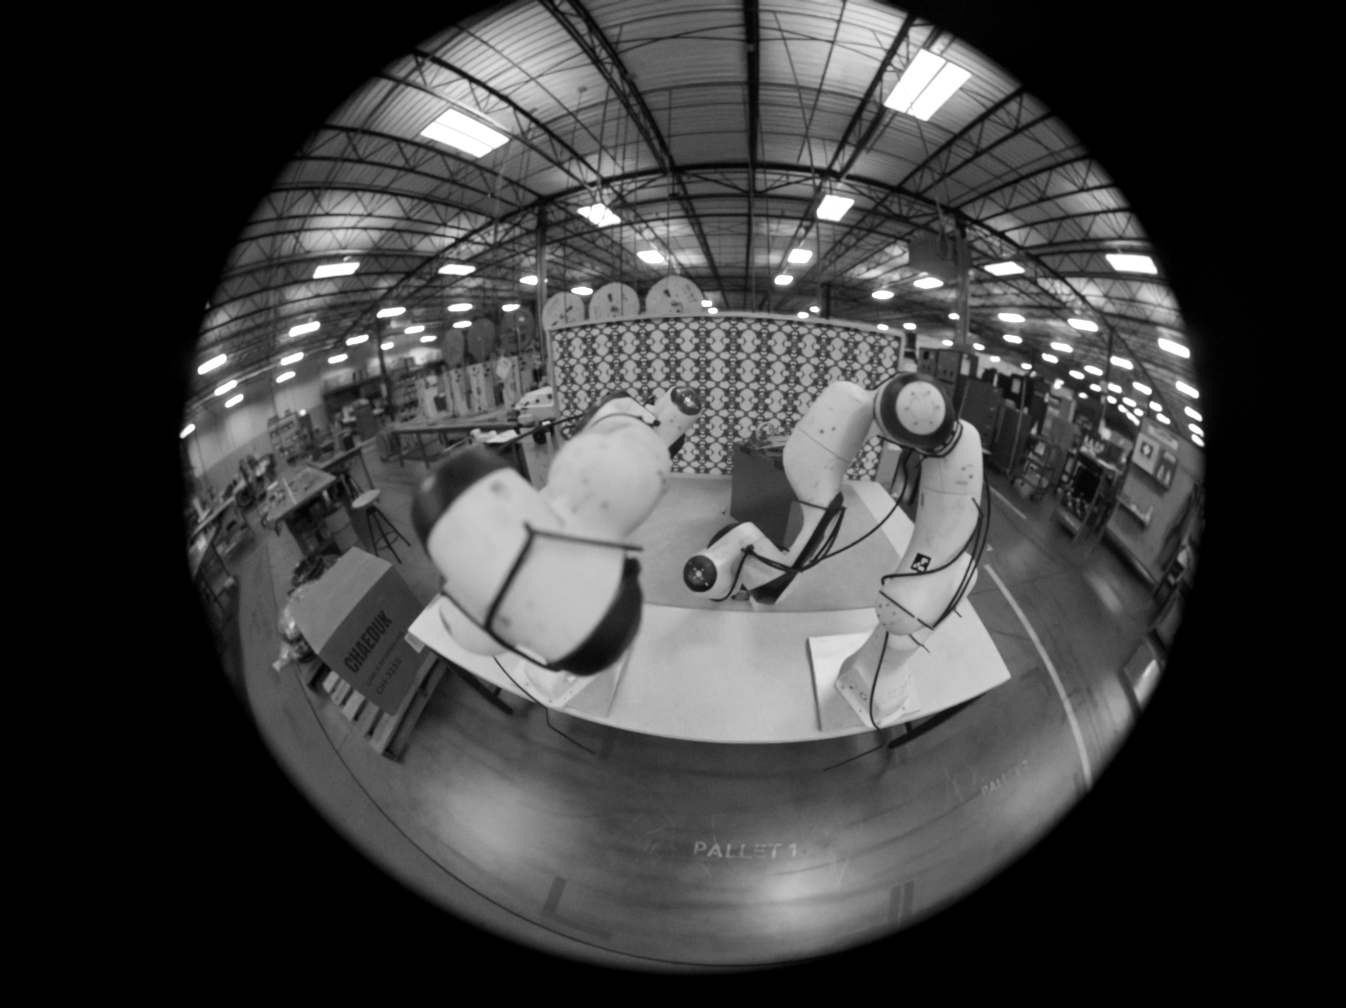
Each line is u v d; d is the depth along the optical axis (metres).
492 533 0.154
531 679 0.473
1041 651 0.687
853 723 0.407
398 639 0.771
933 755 0.551
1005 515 2.155
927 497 0.349
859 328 1.147
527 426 1.752
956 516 0.304
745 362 1.324
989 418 3.062
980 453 0.288
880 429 0.393
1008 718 0.481
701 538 1.092
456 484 0.150
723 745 0.864
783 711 0.482
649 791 0.655
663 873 0.289
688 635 0.700
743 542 0.516
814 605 0.768
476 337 3.065
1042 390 2.803
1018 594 1.191
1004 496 2.538
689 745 0.869
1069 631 0.633
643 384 1.430
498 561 0.150
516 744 0.743
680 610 0.781
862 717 0.409
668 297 2.619
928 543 0.339
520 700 0.966
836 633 0.665
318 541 1.153
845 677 0.503
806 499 0.429
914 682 0.466
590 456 0.206
